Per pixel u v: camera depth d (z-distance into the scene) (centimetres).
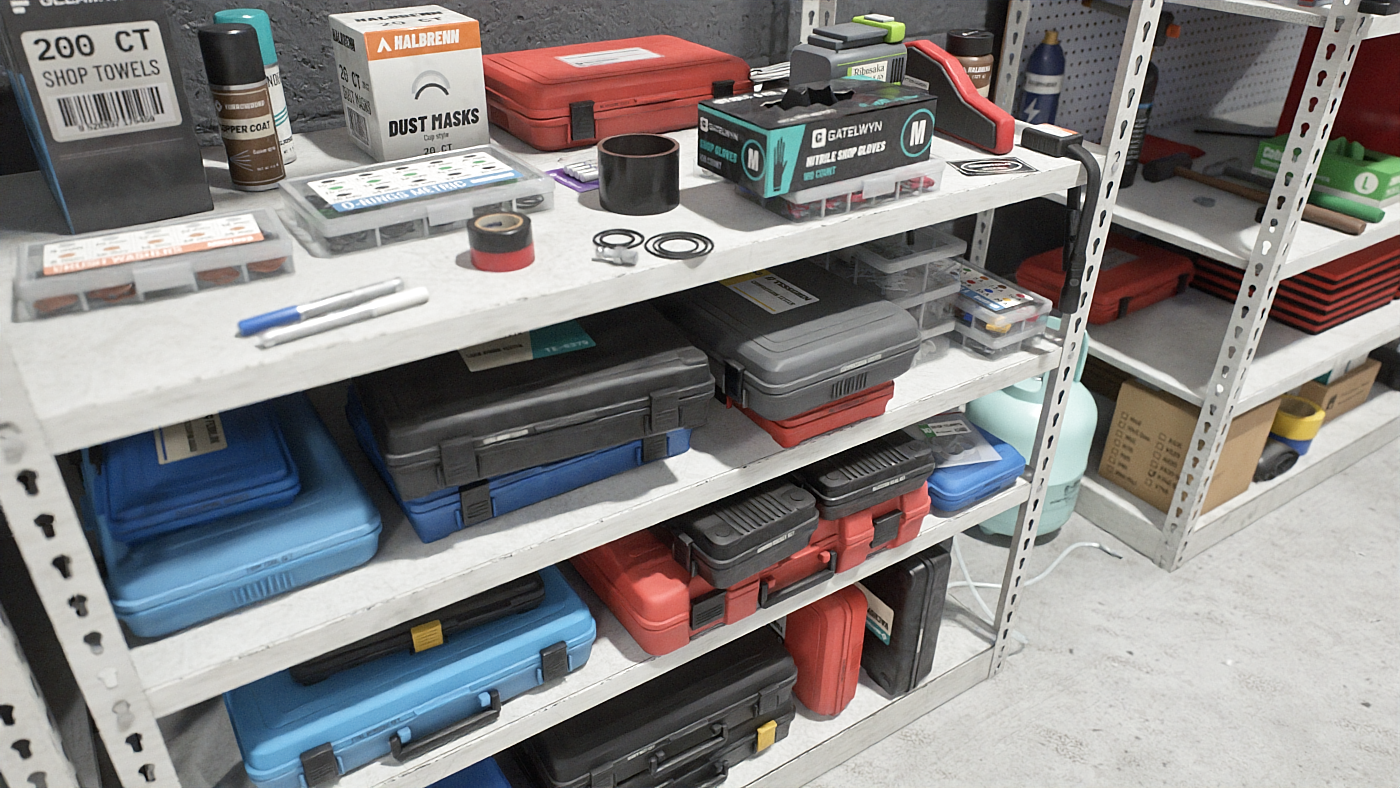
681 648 118.1
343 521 90.6
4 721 102.5
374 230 95.7
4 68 112.8
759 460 111.3
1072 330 134.6
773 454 112.6
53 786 80.1
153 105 94.9
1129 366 187.5
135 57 92.4
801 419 111.2
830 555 125.9
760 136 94.0
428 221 97.2
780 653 138.5
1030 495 148.2
